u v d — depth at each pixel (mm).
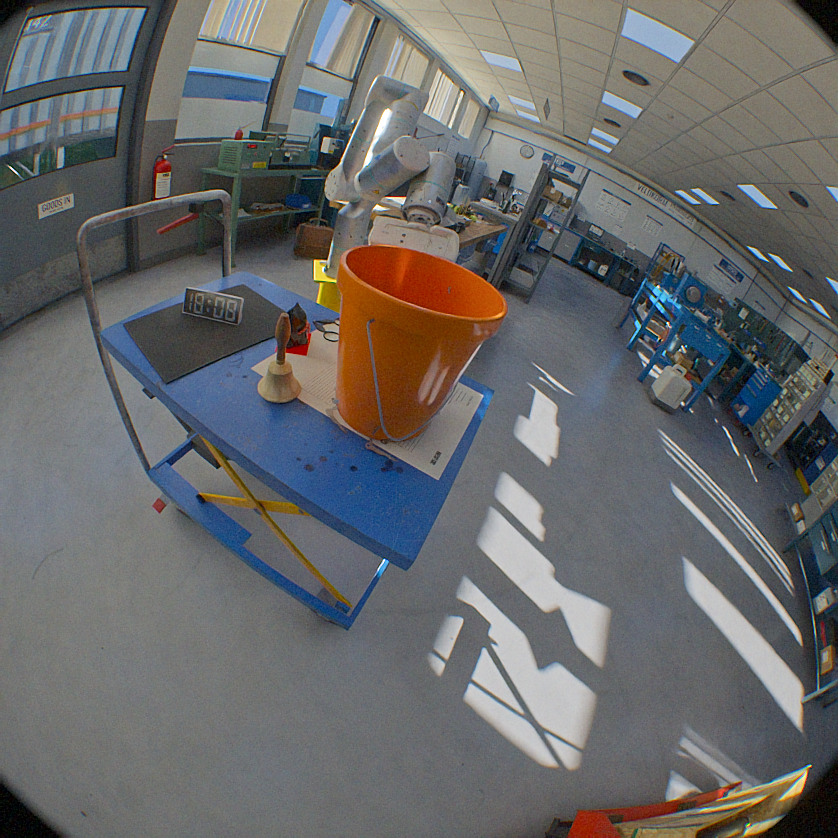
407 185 4860
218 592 911
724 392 4100
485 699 862
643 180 6138
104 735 360
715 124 1761
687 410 3210
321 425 591
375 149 734
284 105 2400
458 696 859
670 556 1544
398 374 482
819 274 2579
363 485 525
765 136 1215
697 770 483
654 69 1550
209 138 2070
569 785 581
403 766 634
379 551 474
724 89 1091
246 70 1832
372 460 567
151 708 526
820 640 808
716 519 1927
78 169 1209
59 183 1129
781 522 2238
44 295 1471
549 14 1471
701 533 1762
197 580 911
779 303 5580
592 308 5039
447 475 589
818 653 711
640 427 2553
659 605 1272
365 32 2377
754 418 3486
